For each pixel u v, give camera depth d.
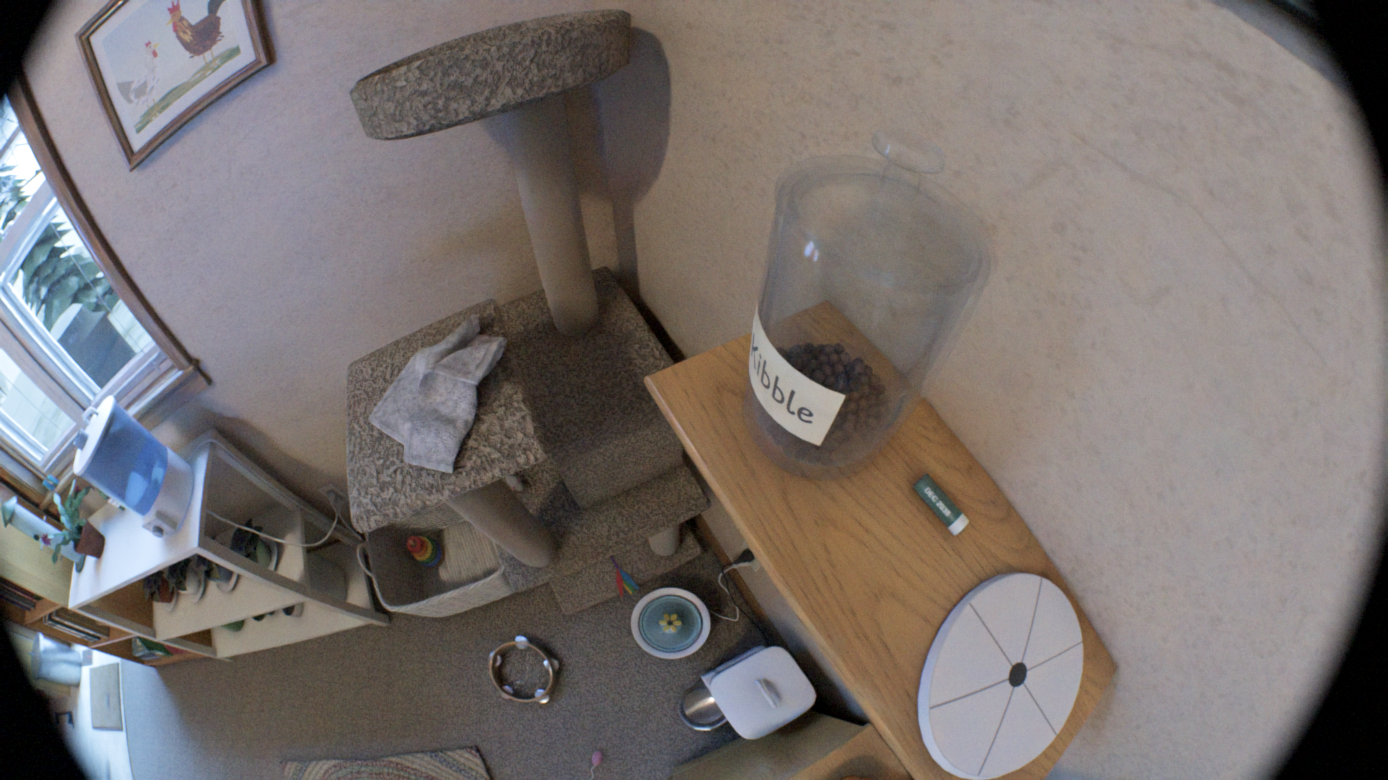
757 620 1.067
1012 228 0.180
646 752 0.797
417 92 0.257
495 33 0.438
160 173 0.226
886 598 0.206
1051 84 0.114
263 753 0.441
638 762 0.774
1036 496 0.212
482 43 0.248
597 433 0.673
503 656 0.966
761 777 0.486
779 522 0.243
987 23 0.125
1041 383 0.194
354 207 0.541
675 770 0.732
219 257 0.399
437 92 0.263
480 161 0.628
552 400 0.669
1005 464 0.237
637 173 0.652
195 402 0.485
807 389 0.197
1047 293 0.173
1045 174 0.145
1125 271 0.120
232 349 0.510
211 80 0.213
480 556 1.168
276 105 0.330
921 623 0.192
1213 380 0.079
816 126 0.288
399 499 0.347
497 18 0.454
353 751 0.614
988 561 0.210
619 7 0.449
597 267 0.935
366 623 0.882
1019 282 0.189
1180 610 0.086
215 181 0.322
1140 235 0.105
